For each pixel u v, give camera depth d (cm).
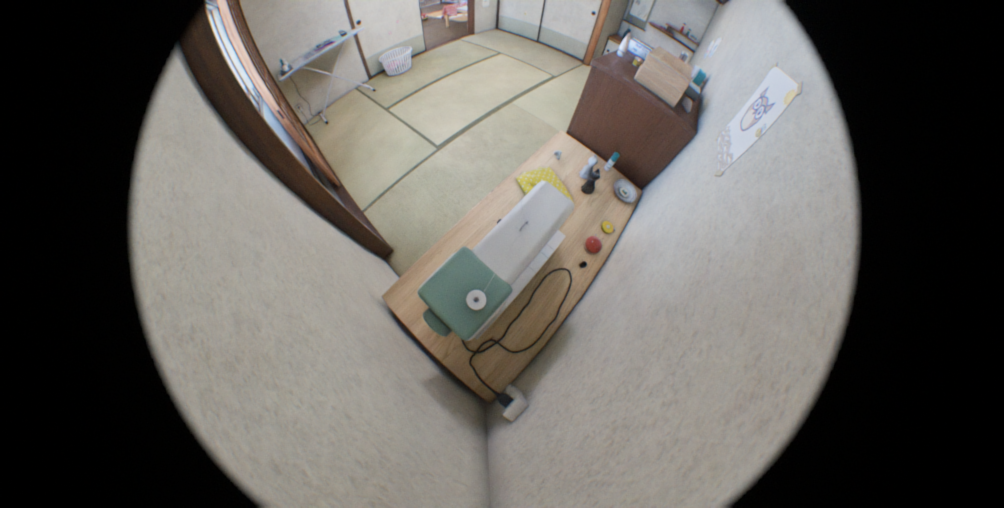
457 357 55.6
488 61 239.4
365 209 148.2
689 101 52.6
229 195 18.9
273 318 16.8
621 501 5.4
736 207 19.1
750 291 10.9
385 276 99.1
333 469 7.1
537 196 45.3
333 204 74.7
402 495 8.9
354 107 197.6
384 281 89.4
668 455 6.9
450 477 15.8
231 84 17.9
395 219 146.3
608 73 60.3
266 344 12.9
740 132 23.1
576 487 10.1
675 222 37.8
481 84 214.2
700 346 13.6
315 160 121.0
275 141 39.9
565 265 67.9
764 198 13.2
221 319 8.3
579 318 52.7
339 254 61.4
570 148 88.0
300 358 16.5
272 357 12.4
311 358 18.4
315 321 25.5
